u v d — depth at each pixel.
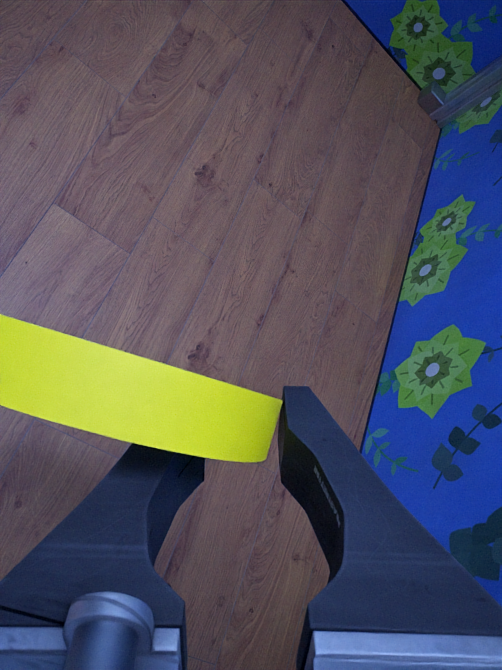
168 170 0.466
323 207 0.578
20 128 0.395
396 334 0.583
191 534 0.404
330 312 0.548
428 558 0.111
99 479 0.373
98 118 0.436
